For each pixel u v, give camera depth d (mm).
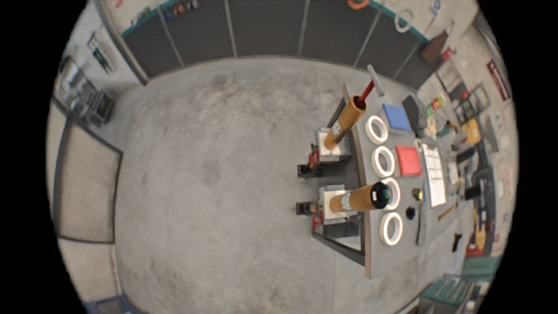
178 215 1101
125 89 1542
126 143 1264
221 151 1332
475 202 1174
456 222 1156
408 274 981
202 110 1468
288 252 1094
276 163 1331
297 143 1407
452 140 577
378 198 230
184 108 1469
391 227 384
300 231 1156
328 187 480
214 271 982
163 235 1013
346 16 1162
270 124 1454
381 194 228
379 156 465
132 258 825
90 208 483
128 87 1545
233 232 1114
